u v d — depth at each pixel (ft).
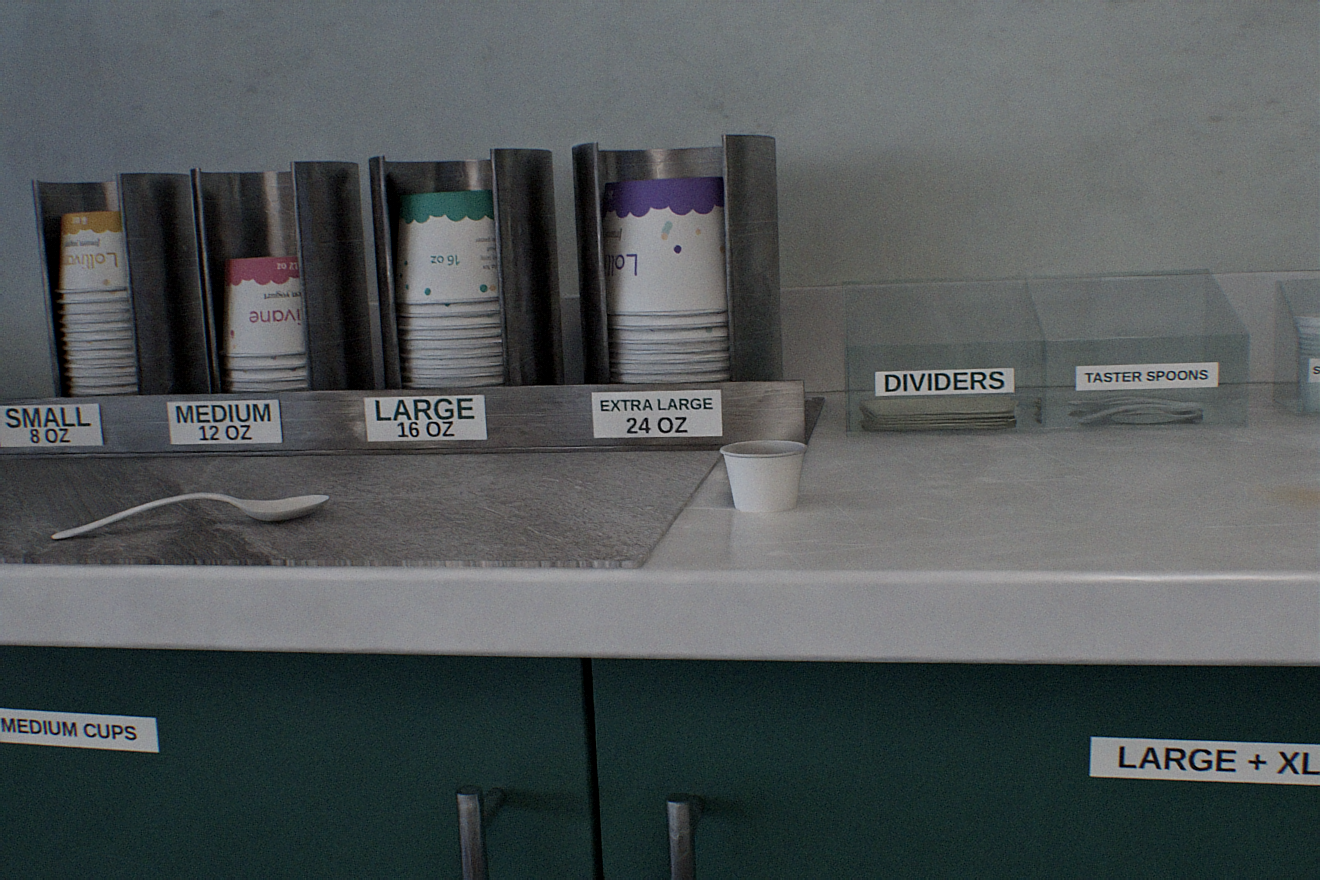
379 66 3.817
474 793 1.879
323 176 3.122
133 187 3.188
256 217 3.434
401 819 2.060
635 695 1.955
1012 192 3.557
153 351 3.257
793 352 3.666
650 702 1.953
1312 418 2.865
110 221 3.228
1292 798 1.805
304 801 2.086
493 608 1.885
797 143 3.639
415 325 3.083
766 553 1.909
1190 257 3.501
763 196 2.952
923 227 3.615
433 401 2.889
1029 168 3.539
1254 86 3.403
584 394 2.829
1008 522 2.030
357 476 2.631
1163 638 1.721
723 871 1.976
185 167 3.976
